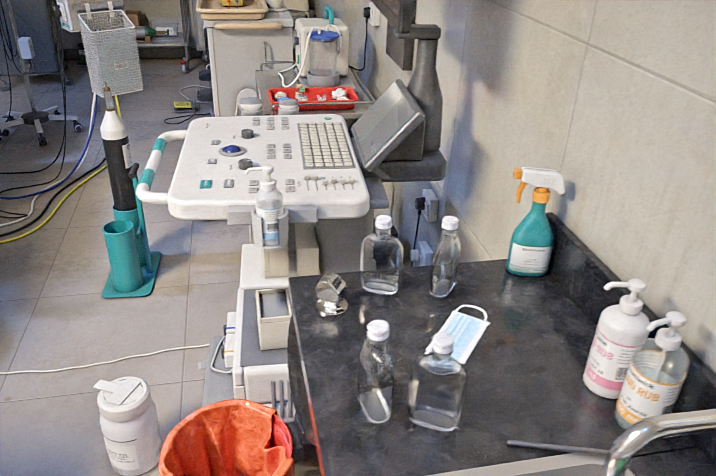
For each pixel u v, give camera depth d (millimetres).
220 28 2711
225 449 1587
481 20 1551
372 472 815
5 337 2320
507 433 882
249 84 2924
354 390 945
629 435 575
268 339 1689
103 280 2666
